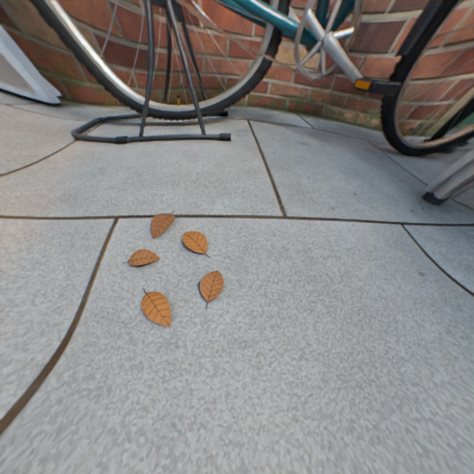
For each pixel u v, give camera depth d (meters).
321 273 0.286
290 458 0.146
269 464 0.143
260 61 0.510
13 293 0.214
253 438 0.151
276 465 0.143
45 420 0.151
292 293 0.260
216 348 0.205
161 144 0.533
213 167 0.456
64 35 0.456
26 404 0.158
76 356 0.177
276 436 0.153
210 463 0.140
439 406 0.184
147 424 0.150
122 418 0.151
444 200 0.469
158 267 0.266
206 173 0.436
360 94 0.910
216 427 0.153
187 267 0.272
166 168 0.440
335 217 0.381
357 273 0.291
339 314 0.243
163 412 0.156
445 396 0.190
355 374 0.192
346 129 0.913
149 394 0.164
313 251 0.313
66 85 0.796
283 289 0.263
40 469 0.140
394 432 0.166
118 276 0.248
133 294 0.234
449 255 0.343
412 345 0.218
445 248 0.357
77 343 0.184
